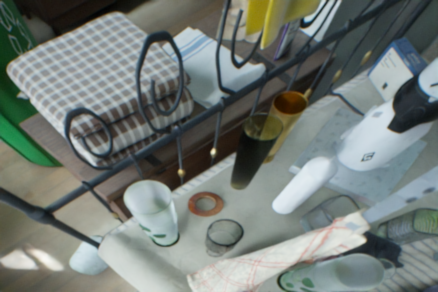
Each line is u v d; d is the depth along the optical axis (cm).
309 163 29.6
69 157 45.2
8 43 58.9
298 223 41.8
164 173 49.0
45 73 34.4
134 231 41.3
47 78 34.4
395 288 40.8
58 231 101.0
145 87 34.2
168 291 38.1
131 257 38.8
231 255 41.1
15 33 59.3
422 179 8.2
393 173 41.0
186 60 46.9
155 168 45.5
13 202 25.7
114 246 39.4
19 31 60.2
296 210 42.1
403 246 41.5
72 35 35.2
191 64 46.8
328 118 44.1
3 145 105.5
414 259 41.8
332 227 12.5
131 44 34.8
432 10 62.9
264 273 19.8
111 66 34.5
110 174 31.6
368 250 37.1
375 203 40.8
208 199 42.2
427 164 43.1
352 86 45.4
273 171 42.9
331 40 34.1
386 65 41.5
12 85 66.2
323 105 44.4
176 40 47.3
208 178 42.7
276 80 47.1
